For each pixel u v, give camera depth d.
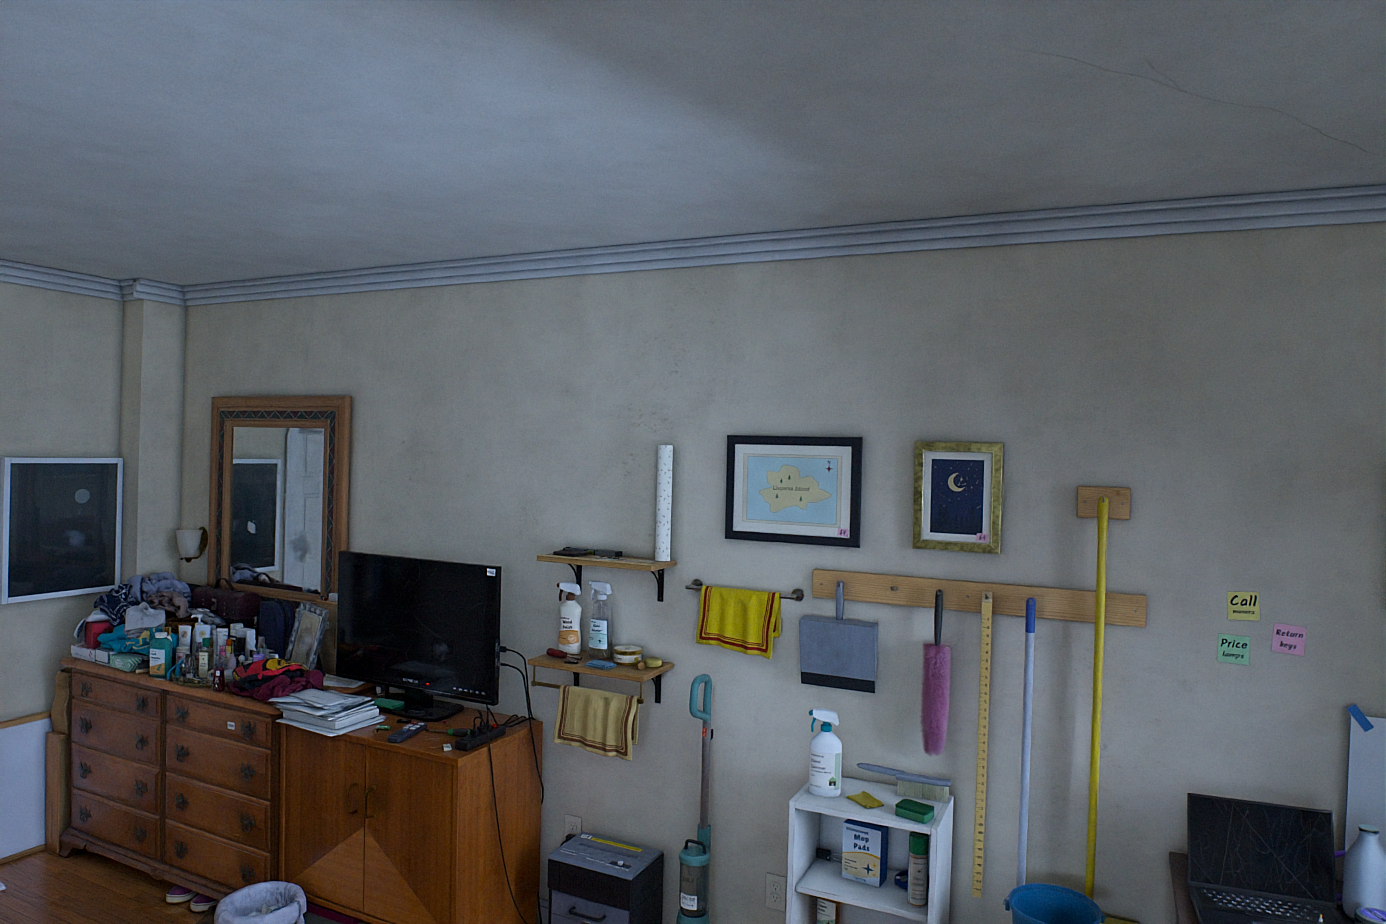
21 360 3.736
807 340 2.912
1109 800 2.508
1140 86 1.691
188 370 4.238
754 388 2.990
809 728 2.892
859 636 2.753
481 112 1.928
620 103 1.861
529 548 3.371
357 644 3.433
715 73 1.700
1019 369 2.630
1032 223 2.591
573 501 3.290
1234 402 2.390
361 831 3.004
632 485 3.184
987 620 2.615
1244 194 2.341
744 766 2.987
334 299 3.825
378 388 3.709
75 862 3.675
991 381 2.664
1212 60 1.567
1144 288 2.489
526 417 3.385
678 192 2.497
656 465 3.144
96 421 4.034
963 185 2.356
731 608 2.934
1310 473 2.312
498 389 3.443
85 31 1.556
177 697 3.432
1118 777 2.499
